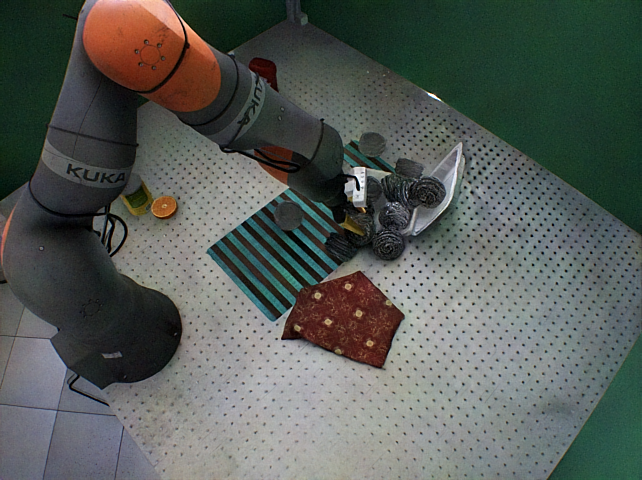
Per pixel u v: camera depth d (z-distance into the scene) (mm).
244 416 960
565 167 1226
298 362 1031
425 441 924
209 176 1297
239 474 900
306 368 1015
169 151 1352
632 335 1020
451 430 933
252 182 1282
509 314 1062
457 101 1380
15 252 673
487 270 1123
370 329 1042
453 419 944
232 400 978
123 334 871
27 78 1114
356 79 1493
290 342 1043
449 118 1392
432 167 1294
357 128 1377
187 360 1026
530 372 989
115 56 514
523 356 1008
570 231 1174
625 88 949
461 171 1029
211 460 914
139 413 965
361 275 1115
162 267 1151
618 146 1055
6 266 683
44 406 1692
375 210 1218
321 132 796
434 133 1361
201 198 1258
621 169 1088
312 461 911
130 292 841
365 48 1534
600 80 985
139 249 1180
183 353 1035
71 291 676
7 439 1622
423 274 1123
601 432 807
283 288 1111
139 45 511
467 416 953
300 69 1526
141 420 958
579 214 1201
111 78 564
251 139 737
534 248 1151
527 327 1043
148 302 954
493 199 1232
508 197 1235
